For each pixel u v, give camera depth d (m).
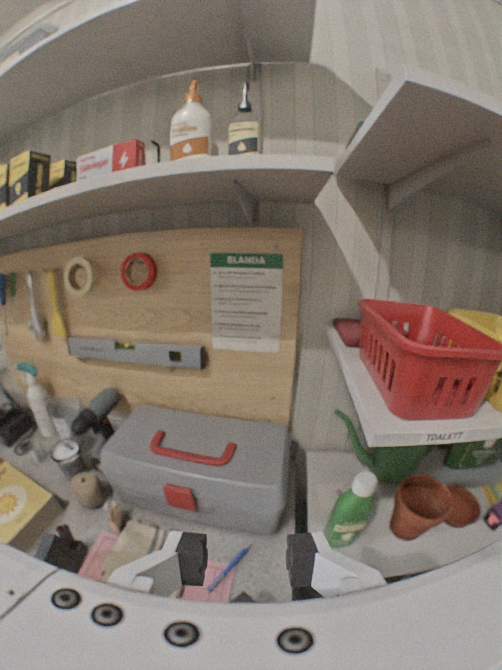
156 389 0.668
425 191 0.424
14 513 0.361
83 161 0.312
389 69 0.340
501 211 0.379
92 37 0.214
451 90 0.109
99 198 0.344
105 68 0.321
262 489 0.423
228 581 0.370
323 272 0.540
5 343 0.720
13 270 0.611
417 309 0.362
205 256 0.533
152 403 0.687
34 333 0.623
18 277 0.617
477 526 0.369
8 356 0.739
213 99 0.430
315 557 0.074
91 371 0.685
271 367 0.600
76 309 0.621
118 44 0.256
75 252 0.566
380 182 0.435
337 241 0.513
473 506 0.415
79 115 0.457
